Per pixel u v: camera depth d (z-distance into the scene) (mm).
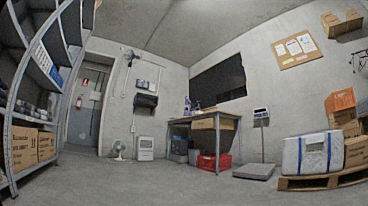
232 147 1925
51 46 523
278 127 1346
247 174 1039
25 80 319
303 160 532
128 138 2093
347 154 222
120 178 969
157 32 2130
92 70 2748
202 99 2799
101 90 2884
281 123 1318
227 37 2220
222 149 2089
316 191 332
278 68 1430
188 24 1950
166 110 2767
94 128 2577
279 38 1387
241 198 655
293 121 1172
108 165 1310
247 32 1950
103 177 869
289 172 598
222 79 2385
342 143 280
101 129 1785
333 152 332
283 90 1350
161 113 2670
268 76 1573
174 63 3209
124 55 2325
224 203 626
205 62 2936
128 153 2020
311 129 929
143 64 2604
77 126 2254
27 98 388
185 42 2462
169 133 2690
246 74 1928
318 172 393
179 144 2138
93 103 2675
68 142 1976
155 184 981
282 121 1310
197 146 2656
